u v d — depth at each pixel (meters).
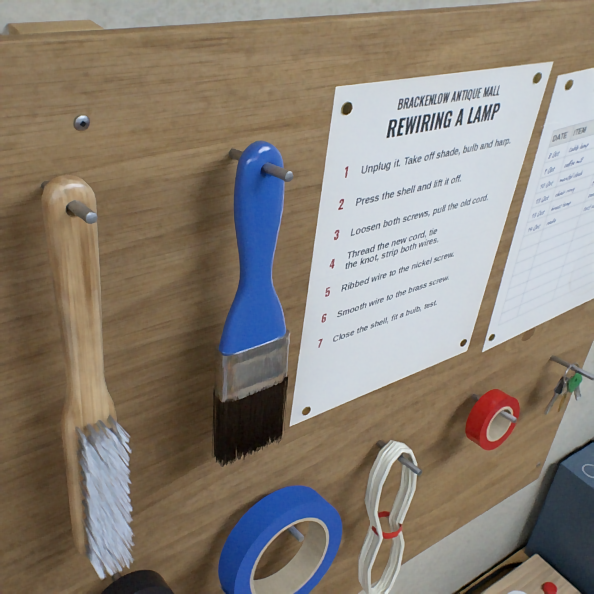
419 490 0.809
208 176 0.415
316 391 0.589
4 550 0.468
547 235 0.690
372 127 0.475
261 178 0.393
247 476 0.591
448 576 1.100
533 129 0.588
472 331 0.697
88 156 0.364
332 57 0.426
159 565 0.579
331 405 0.613
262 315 0.445
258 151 0.387
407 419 0.709
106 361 0.439
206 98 0.388
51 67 0.331
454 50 0.486
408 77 0.473
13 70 0.322
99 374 0.393
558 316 0.799
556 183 0.652
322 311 0.541
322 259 0.511
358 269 0.542
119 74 0.352
